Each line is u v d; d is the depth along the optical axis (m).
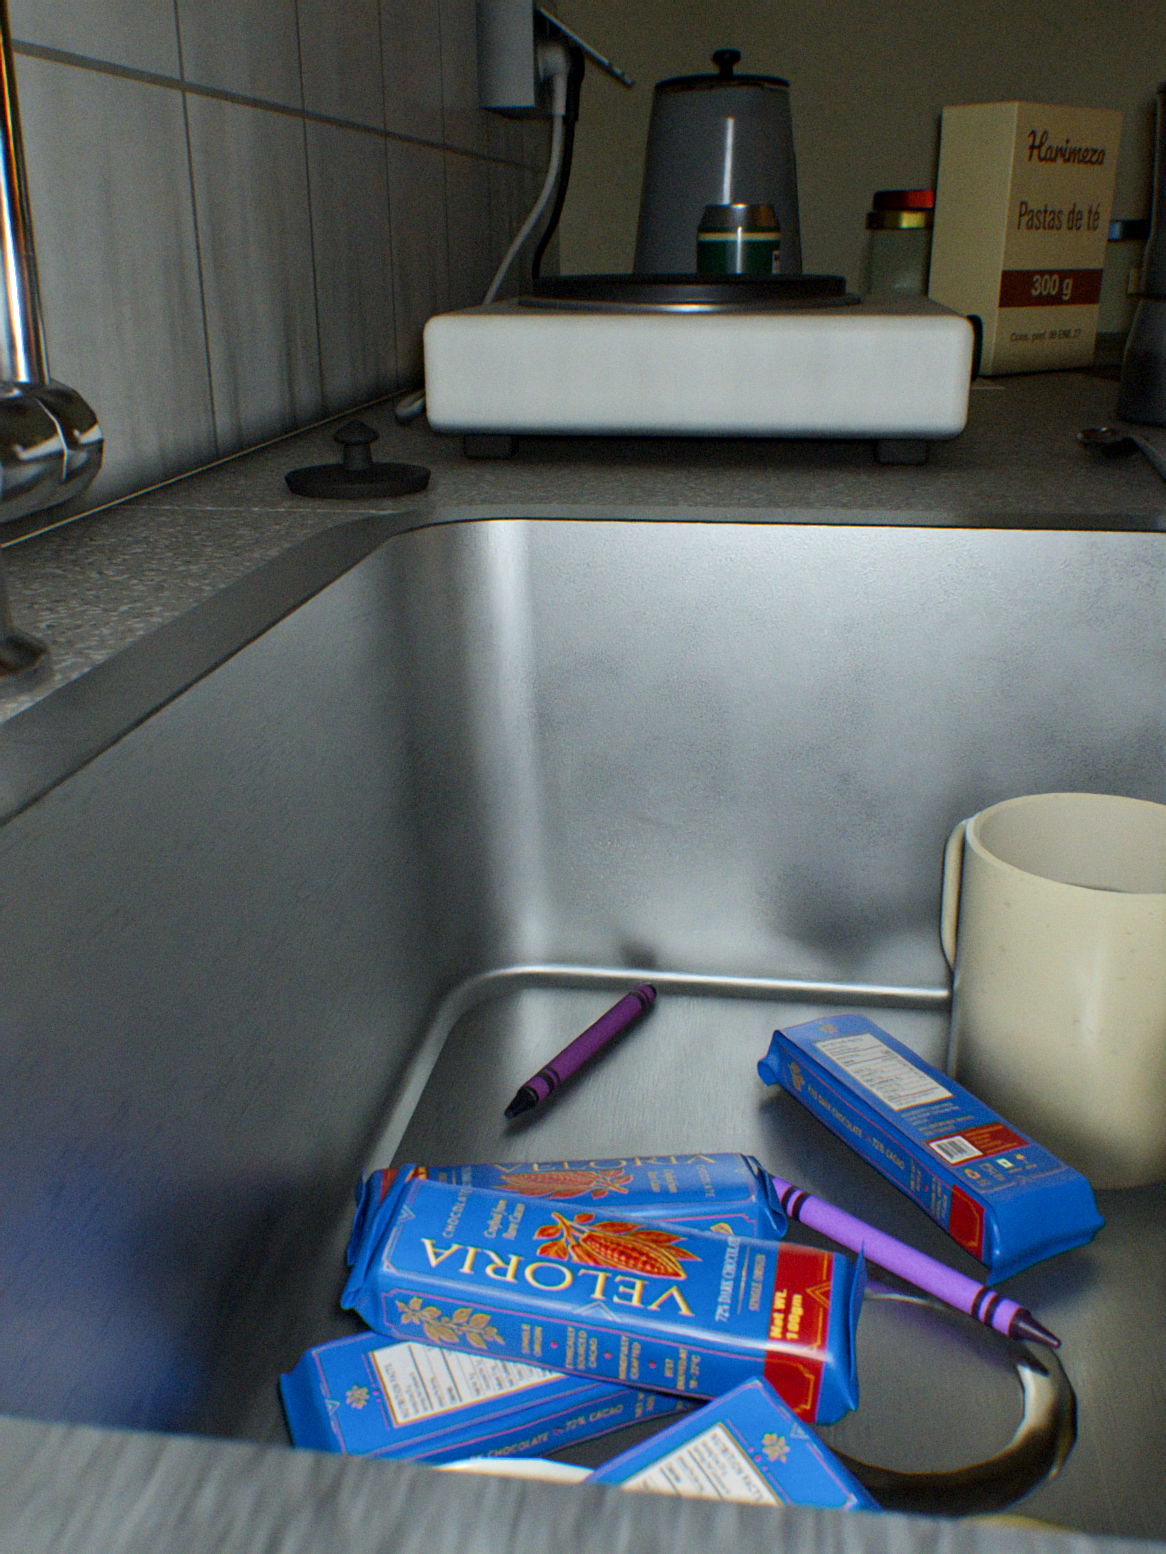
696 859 0.530
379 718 0.456
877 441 0.620
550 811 0.532
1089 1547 0.107
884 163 1.416
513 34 1.074
